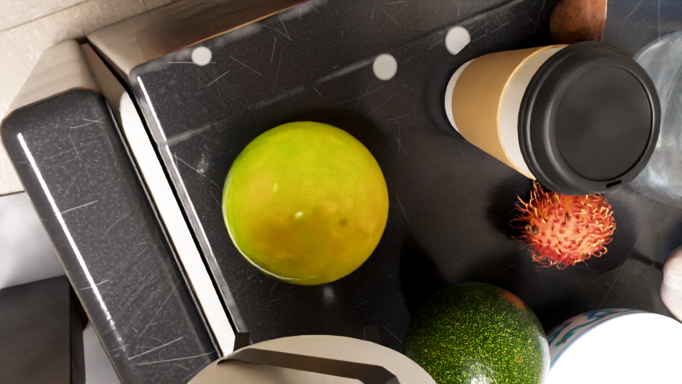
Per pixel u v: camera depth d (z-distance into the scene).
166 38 0.456
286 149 0.328
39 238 1.150
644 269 0.480
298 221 0.318
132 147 0.376
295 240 0.321
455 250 0.431
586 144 0.318
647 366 0.460
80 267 0.368
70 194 0.359
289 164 0.323
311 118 0.387
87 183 0.361
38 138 0.350
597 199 0.416
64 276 1.164
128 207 0.369
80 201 0.361
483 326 0.341
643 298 0.484
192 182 0.373
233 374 0.185
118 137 0.366
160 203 0.386
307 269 0.330
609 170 0.324
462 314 0.345
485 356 0.337
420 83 0.404
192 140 0.369
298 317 0.407
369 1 0.385
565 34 0.398
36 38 1.106
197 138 0.370
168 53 0.363
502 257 0.443
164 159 0.370
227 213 0.339
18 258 1.146
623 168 0.326
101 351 1.216
